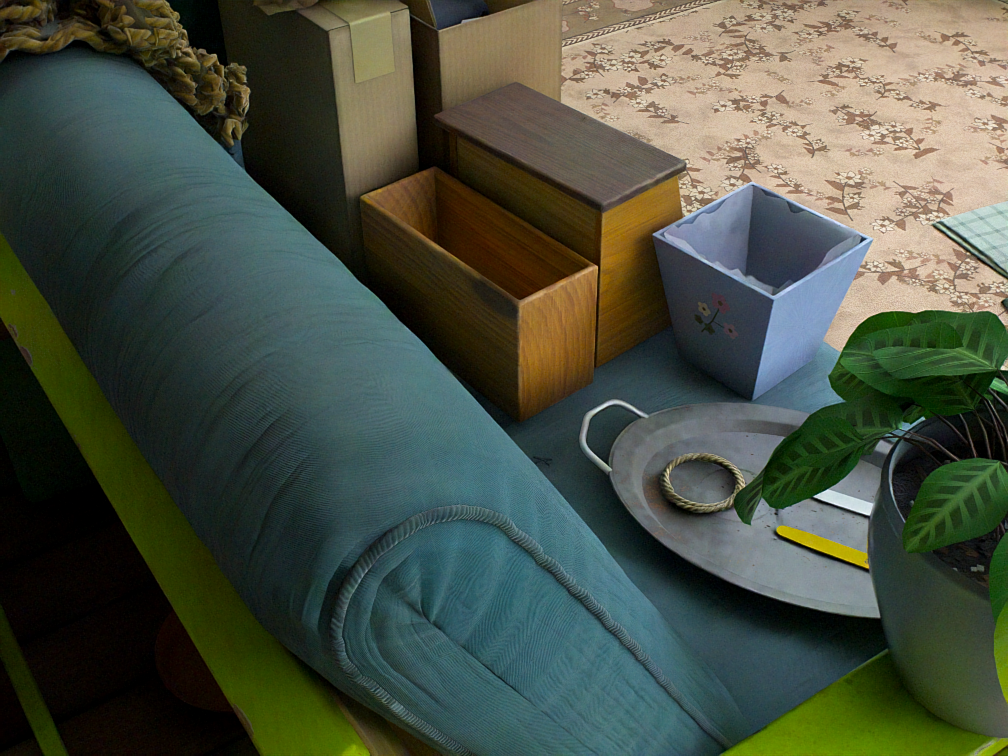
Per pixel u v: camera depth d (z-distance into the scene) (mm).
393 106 1354
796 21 3084
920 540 776
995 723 862
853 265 1262
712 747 917
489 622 657
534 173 1268
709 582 1110
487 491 634
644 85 2820
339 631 603
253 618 725
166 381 694
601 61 2921
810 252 1312
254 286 712
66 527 1767
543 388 1280
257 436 634
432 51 1356
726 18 3104
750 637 1060
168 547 784
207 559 765
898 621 845
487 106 1374
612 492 1202
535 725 727
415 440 618
